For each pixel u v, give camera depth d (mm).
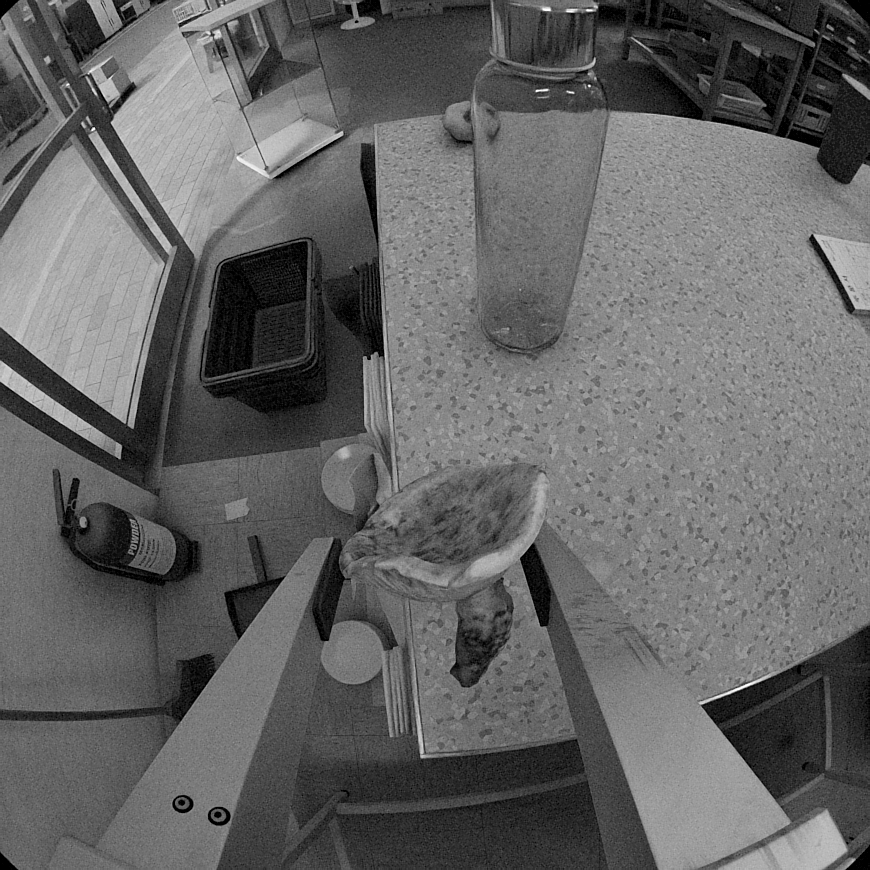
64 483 886
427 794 933
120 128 2627
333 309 539
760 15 999
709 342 312
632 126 431
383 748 993
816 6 771
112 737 796
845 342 301
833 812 652
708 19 1226
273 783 61
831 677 876
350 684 810
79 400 1004
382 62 2333
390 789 945
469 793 841
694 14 1298
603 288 338
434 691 244
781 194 379
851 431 271
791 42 1070
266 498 1279
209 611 1164
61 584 806
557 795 898
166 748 55
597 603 90
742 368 302
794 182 389
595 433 294
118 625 981
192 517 1276
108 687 859
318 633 104
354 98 2127
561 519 276
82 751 670
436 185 401
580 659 76
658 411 296
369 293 383
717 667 227
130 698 928
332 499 1052
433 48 2378
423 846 868
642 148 411
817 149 426
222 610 1163
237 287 1351
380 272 362
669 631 241
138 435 1278
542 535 122
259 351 1402
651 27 2607
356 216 1684
